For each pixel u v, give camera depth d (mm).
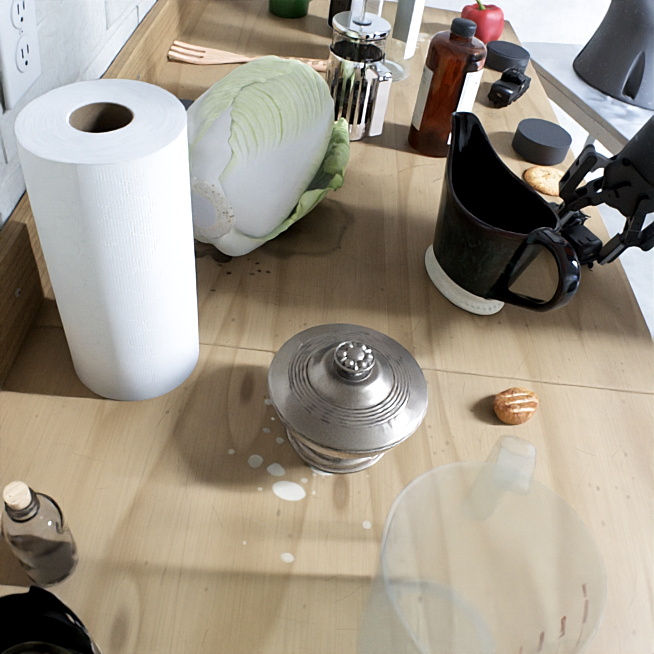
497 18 1108
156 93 424
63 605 318
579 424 567
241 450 509
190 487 481
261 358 577
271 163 582
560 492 515
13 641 365
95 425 509
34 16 497
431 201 782
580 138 2280
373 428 452
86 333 472
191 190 569
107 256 412
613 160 641
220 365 566
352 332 513
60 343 563
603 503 512
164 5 897
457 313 648
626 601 454
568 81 1204
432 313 644
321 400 459
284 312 621
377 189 787
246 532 462
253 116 582
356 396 458
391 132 888
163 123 398
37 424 503
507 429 554
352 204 759
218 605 424
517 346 625
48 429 502
